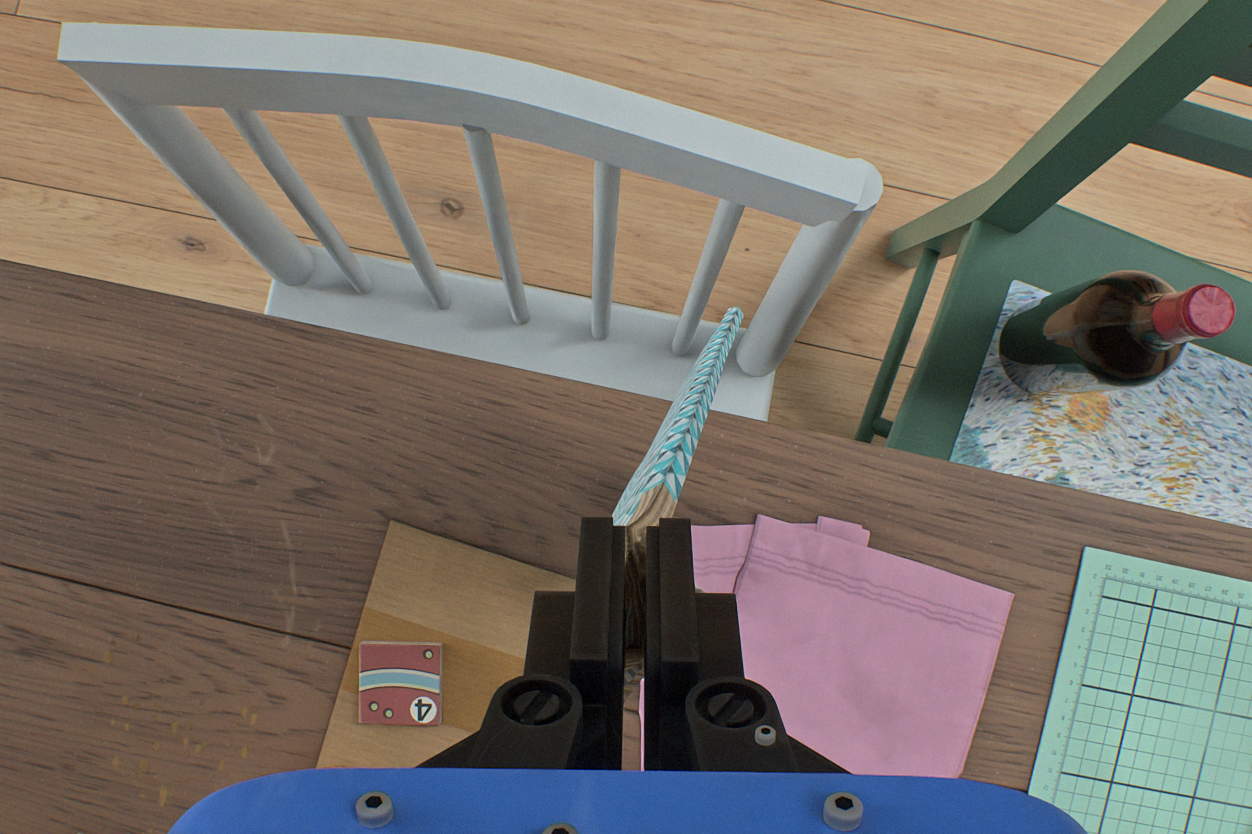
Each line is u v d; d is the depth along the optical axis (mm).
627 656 209
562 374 961
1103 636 669
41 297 679
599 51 1416
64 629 679
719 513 675
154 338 679
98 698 679
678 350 944
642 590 196
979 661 671
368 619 673
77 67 552
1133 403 955
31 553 679
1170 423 954
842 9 1413
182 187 1422
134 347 679
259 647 678
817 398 1413
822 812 124
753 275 1414
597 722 167
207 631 678
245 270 1421
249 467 678
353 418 677
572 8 1417
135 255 1422
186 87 579
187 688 678
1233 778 668
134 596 681
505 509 676
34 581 679
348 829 122
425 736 672
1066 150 783
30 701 679
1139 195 1409
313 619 677
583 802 125
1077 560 673
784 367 1414
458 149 1418
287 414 678
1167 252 956
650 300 1415
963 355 958
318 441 677
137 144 1423
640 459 675
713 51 1415
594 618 175
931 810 125
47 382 679
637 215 1416
